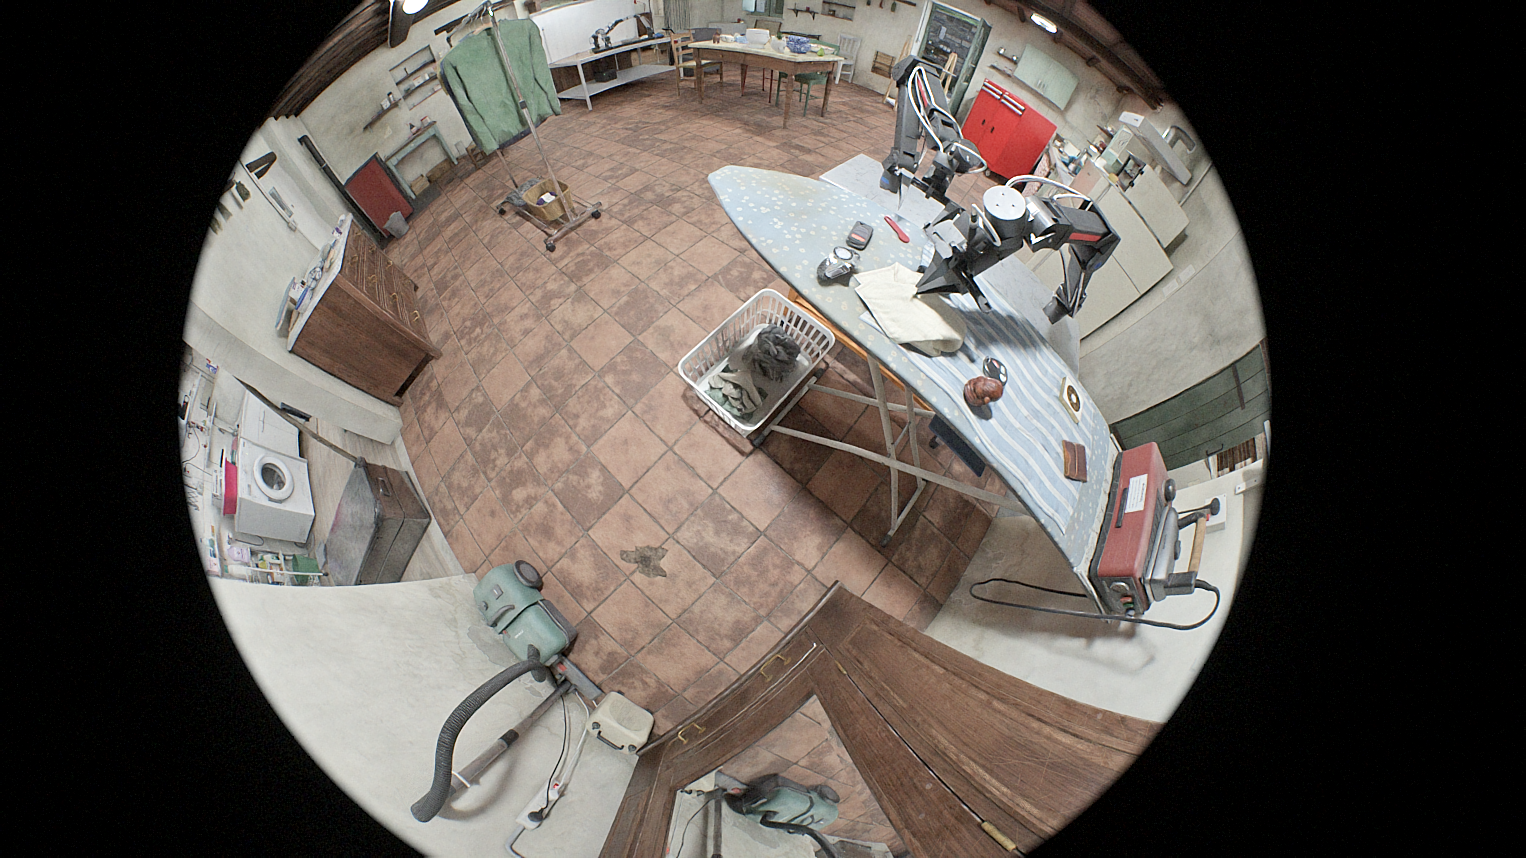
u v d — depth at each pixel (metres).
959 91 2.116
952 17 2.232
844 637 0.679
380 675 0.281
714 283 1.534
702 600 1.064
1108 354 0.852
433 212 2.024
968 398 0.389
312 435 0.726
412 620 0.555
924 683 0.341
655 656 0.979
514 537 1.120
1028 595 0.639
